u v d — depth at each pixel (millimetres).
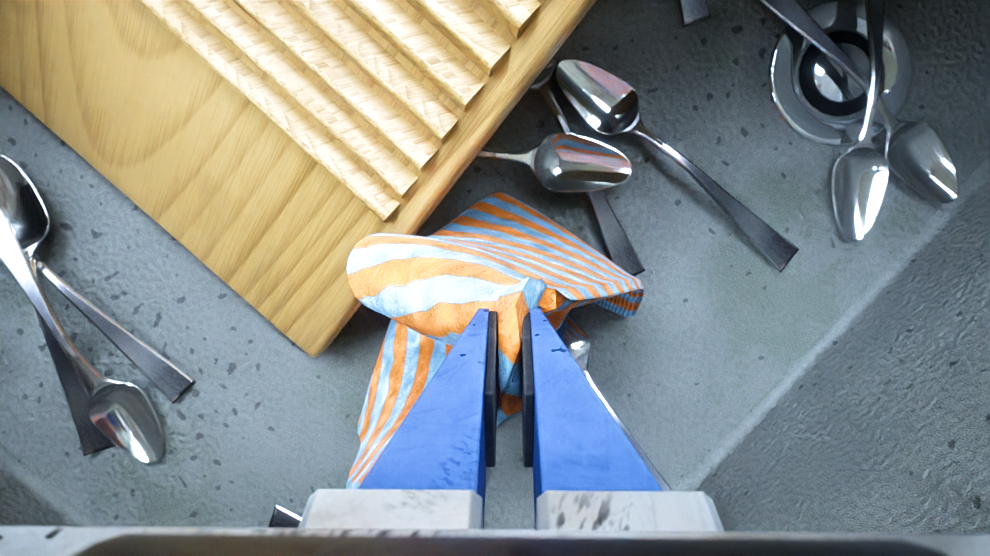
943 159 316
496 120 202
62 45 268
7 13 272
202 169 272
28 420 326
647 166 320
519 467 330
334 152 234
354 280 203
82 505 329
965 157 322
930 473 218
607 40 316
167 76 252
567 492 90
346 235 256
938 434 228
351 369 326
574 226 322
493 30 186
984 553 67
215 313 323
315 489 330
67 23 260
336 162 234
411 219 237
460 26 185
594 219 322
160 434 324
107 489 329
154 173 287
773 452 298
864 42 317
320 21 202
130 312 323
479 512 88
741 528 277
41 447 327
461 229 260
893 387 264
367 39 204
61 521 323
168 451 328
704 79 318
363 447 266
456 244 202
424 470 100
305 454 329
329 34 203
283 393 326
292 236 270
